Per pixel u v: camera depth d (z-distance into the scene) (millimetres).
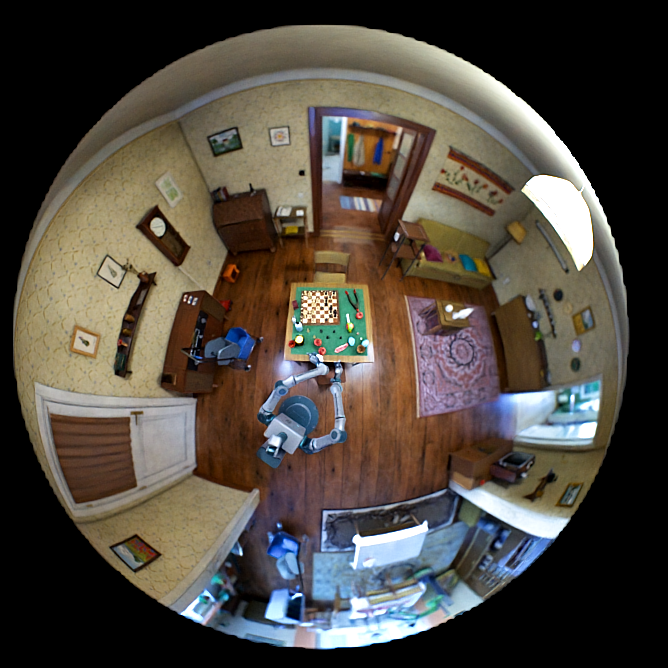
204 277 2114
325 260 1880
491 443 1399
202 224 1811
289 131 1077
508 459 957
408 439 1815
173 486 1094
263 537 1315
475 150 743
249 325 2312
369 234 2901
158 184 829
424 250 2138
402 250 2042
